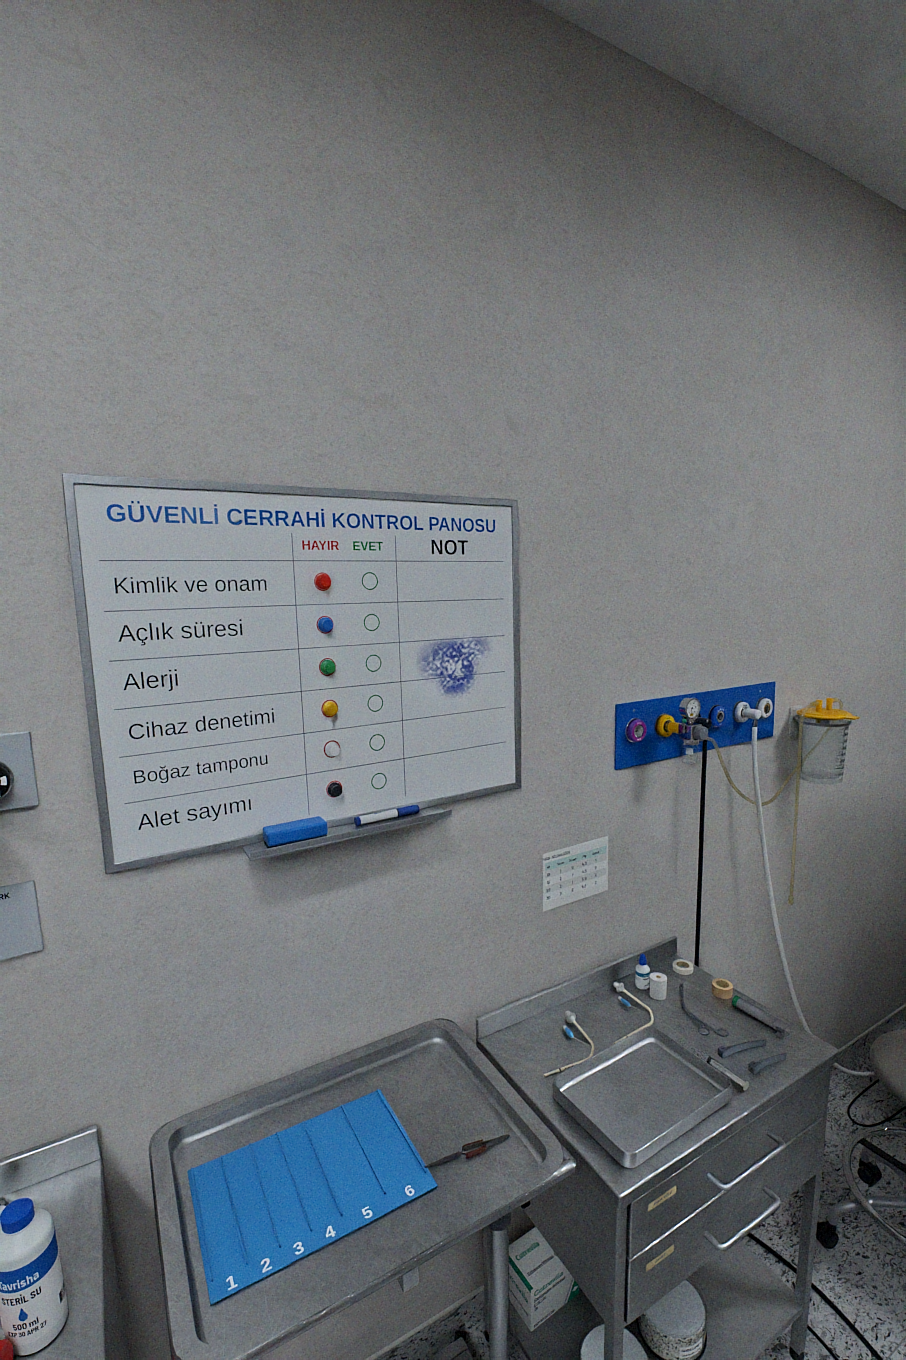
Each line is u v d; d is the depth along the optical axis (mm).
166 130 964
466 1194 950
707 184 1541
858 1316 1550
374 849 1284
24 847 978
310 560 1142
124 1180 1107
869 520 2057
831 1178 1936
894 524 2138
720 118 1539
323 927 1247
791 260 1727
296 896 1212
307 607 1149
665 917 1761
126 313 967
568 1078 1272
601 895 1624
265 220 1051
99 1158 1064
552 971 1568
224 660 1087
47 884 1000
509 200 1274
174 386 1012
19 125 874
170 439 1018
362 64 1099
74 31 891
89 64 905
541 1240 1510
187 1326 752
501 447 1329
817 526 1916
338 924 1263
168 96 960
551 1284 1435
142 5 928
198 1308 795
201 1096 1161
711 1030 1421
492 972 1473
